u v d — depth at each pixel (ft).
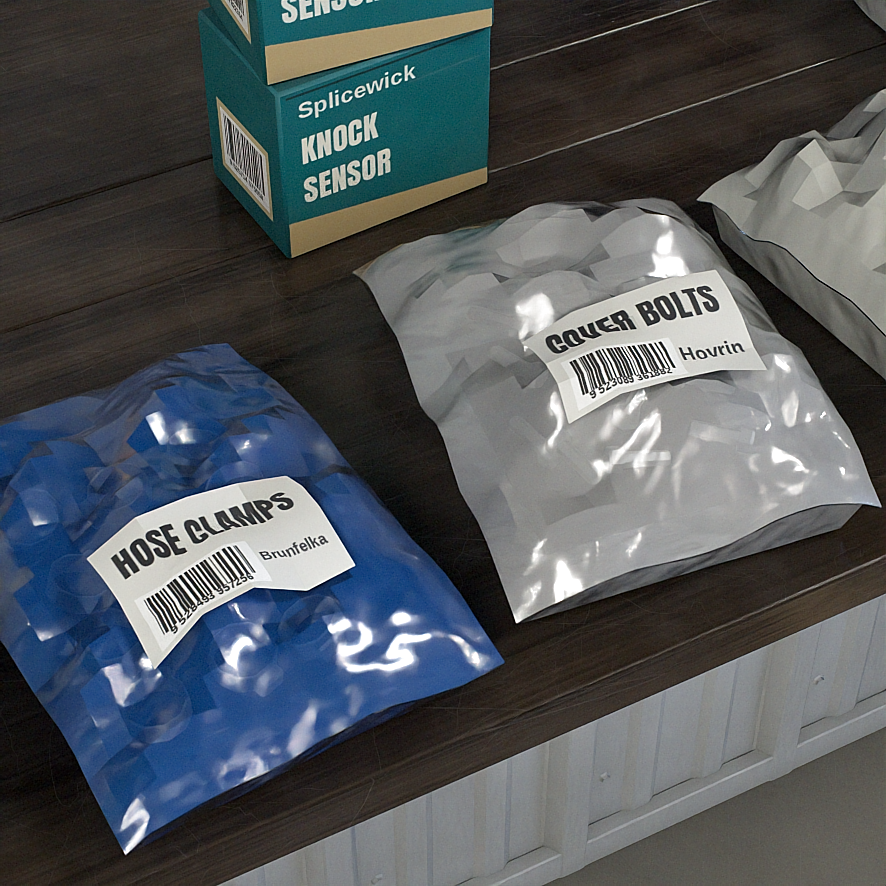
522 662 2.281
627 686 2.300
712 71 3.085
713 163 2.923
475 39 2.700
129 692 2.100
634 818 6.960
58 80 3.072
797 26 3.169
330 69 2.613
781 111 3.011
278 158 2.654
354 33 2.586
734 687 6.796
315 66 2.594
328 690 2.121
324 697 2.119
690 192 2.876
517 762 6.457
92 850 2.109
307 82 2.594
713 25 3.172
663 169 2.914
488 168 2.918
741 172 2.756
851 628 6.908
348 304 2.710
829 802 7.179
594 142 2.959
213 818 2.136
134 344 2.656
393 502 2.455
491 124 2.993
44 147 2.955
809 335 2.664
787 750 7.149
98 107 3.024
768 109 3.015
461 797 6.433
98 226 2.829
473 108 2.779
